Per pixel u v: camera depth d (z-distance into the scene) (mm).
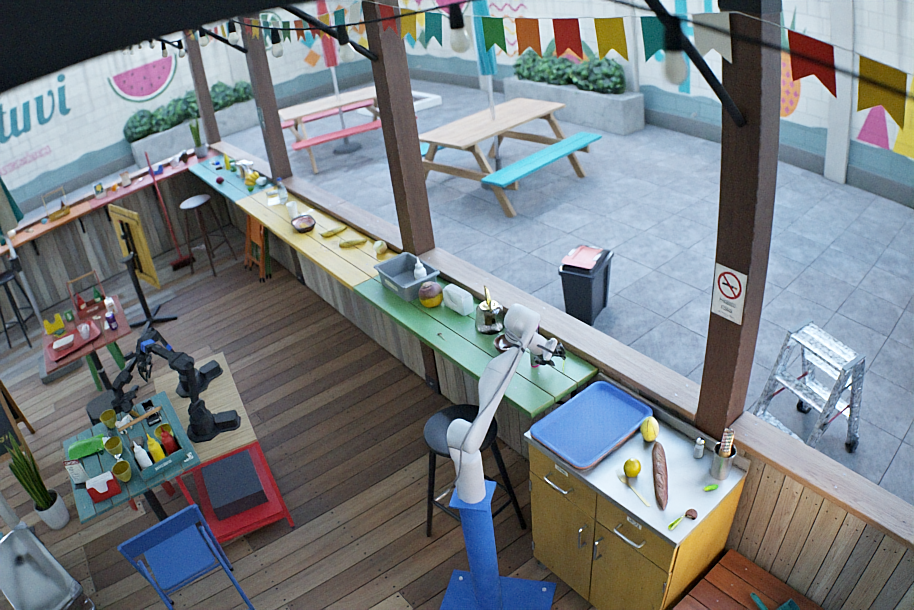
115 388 3000
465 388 3806
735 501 2145
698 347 4149
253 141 10366
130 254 5156
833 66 635
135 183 6118
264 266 5743
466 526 2216
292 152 9336
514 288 3174
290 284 5695
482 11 5968
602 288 4573
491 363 2057
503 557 2979
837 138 5943
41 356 5080
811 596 1995
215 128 6634
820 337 2852
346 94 8833
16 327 5845
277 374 4544
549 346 2488
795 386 2903
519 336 2321
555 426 2425
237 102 11073
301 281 5654
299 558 3107
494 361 2055
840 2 5117
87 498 2572
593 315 4494
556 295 4954
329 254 3899
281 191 4686
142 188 6007
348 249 3921
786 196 6005
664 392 2370
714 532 2132
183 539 2683
